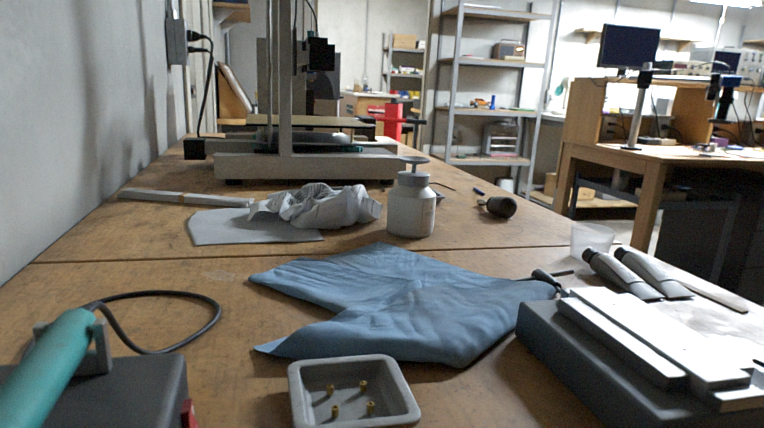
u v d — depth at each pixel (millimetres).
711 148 2130
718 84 1939
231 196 761
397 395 277
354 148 942
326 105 1374
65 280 430
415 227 590
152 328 357
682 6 4391
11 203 439
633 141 2078
